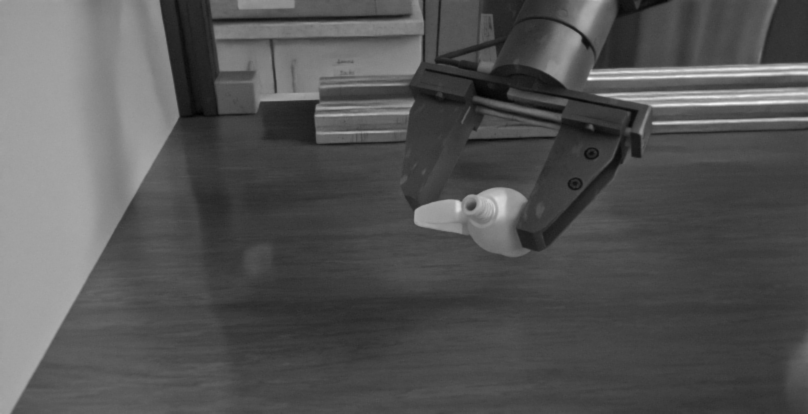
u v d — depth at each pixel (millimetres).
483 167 624
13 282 382
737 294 458
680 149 651
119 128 555
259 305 454
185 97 725
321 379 394
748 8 1563
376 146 665
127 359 411
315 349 416
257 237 526
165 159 646
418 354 411
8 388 373
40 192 418
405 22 1512
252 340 424
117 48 557
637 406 374
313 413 372
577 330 428
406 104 675
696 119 680
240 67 1572
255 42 1546
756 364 401
